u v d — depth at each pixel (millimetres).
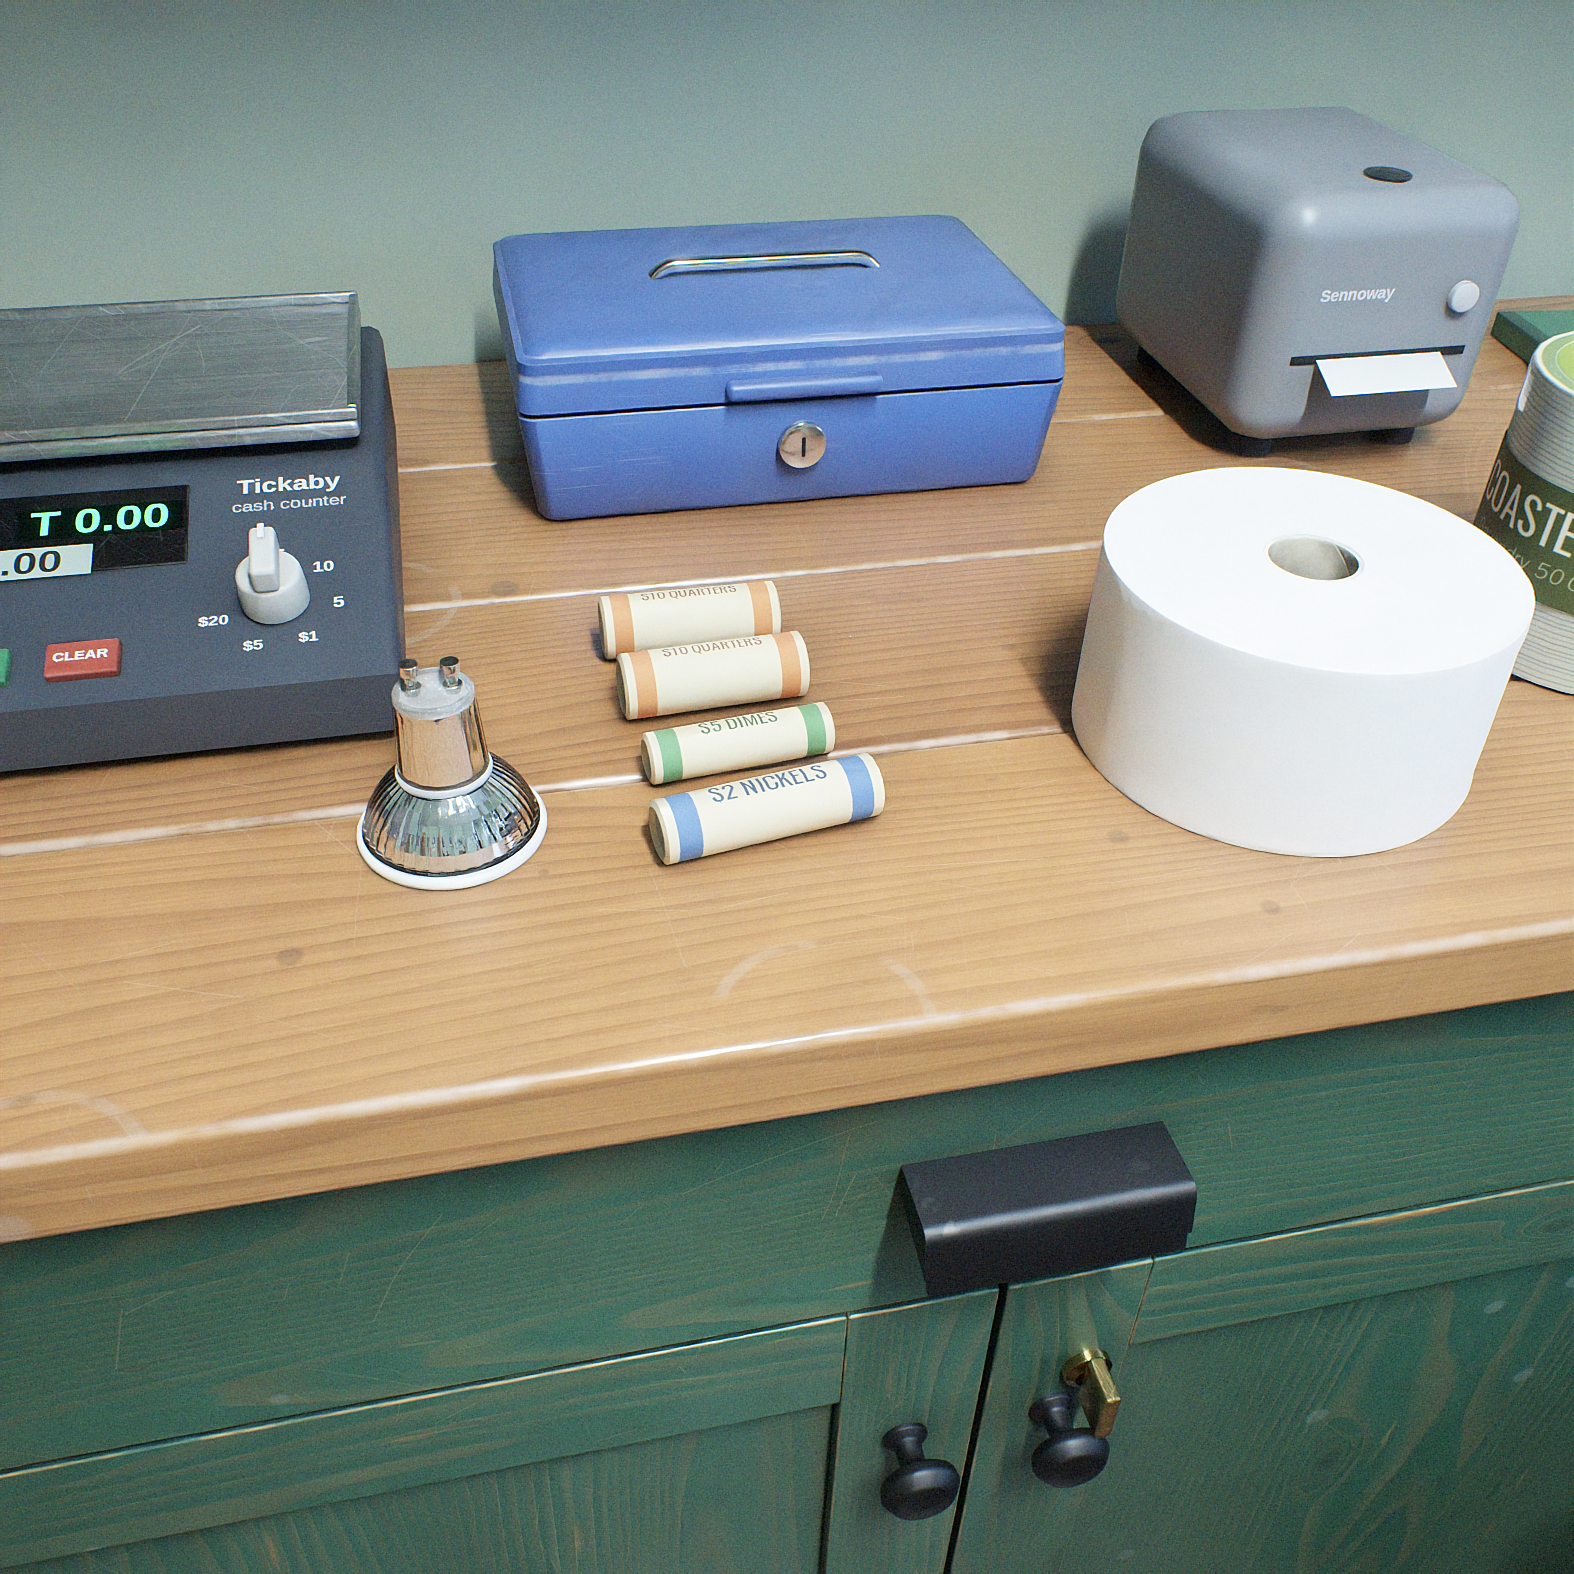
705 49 765
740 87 780
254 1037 426
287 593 520
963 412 676
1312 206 658
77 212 748
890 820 510
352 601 538
